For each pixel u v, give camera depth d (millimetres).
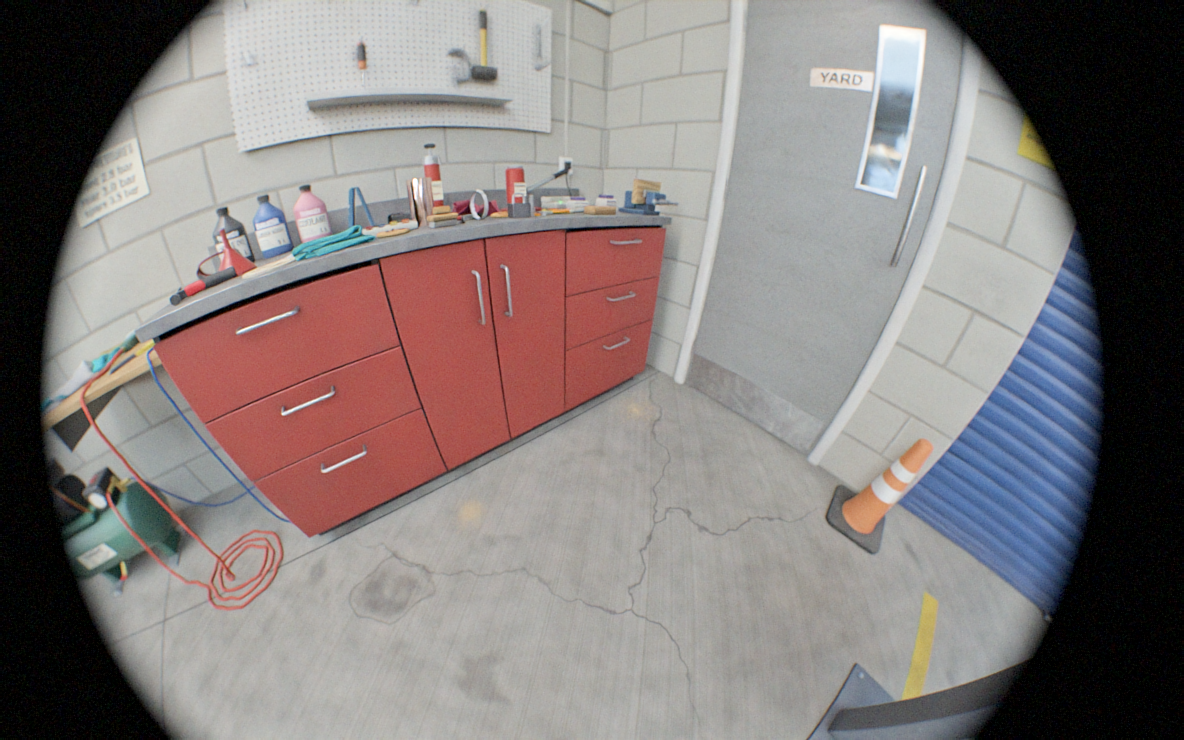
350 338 637
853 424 999
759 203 995
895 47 351
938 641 474
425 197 745
